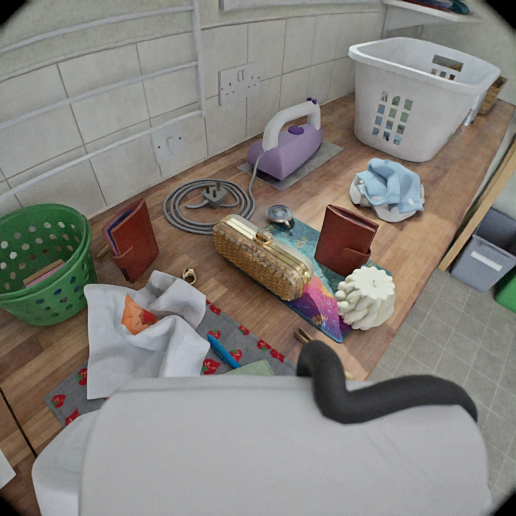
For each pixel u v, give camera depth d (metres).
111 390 0.390
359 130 0.891
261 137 0.903
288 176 0.745
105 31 0.458
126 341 0.444
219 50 0.653
